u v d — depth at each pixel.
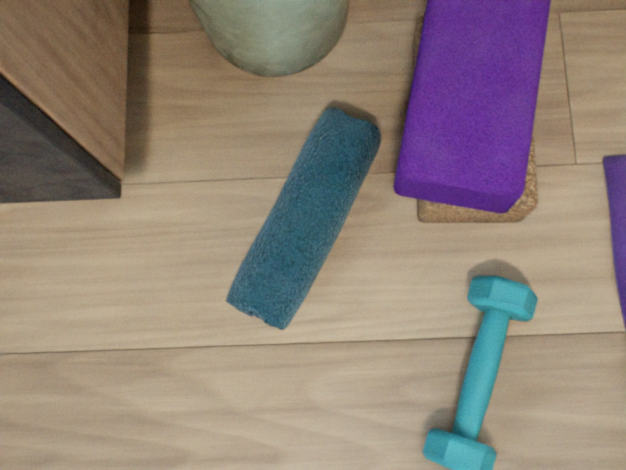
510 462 0.740
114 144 0.693
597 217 0.791
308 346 0.775
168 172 0.824
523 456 0.741
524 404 0.752
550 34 0.840
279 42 0.747
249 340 0.779
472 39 0.682
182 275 0.797
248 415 0.762
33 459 0.762
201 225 0.809
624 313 0.758
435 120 0.666
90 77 0.633
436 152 0.659
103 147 0.660
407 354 0.768
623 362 0.756
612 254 0.782
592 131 0.813
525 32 0.681
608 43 0.835
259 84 0.843
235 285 0.728
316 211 0.729
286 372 0.770
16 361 0.785
